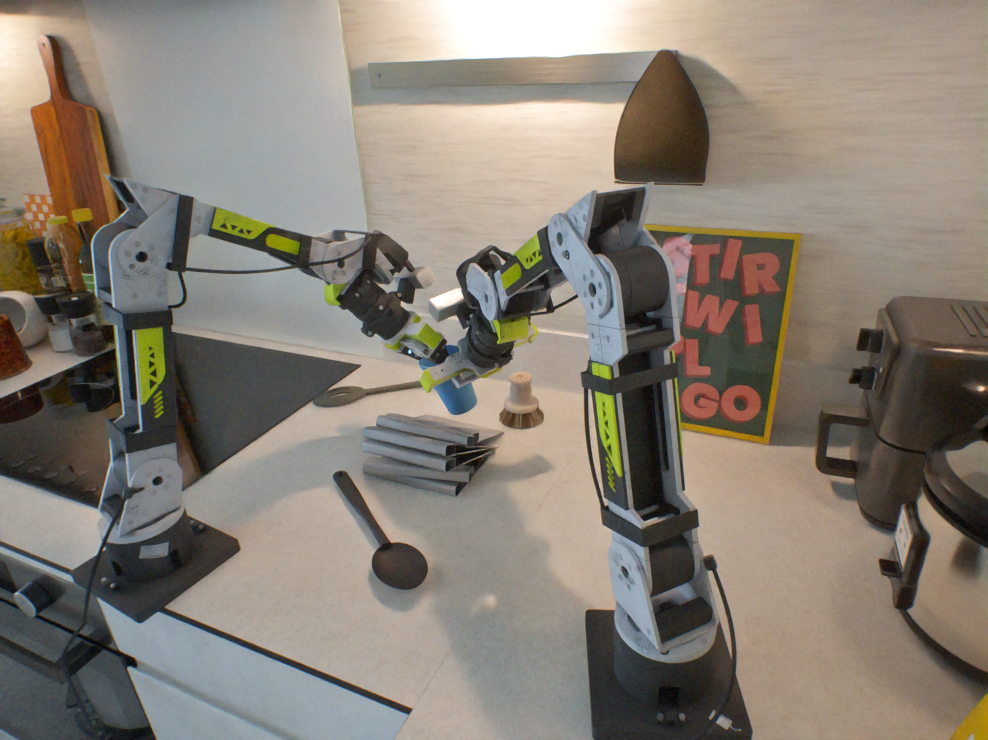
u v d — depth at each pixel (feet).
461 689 2.136
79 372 4.466
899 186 2.843
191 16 3.970
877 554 2.610
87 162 4.736
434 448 3.042
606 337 1.807
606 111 3.221
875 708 2.015
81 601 2.977
